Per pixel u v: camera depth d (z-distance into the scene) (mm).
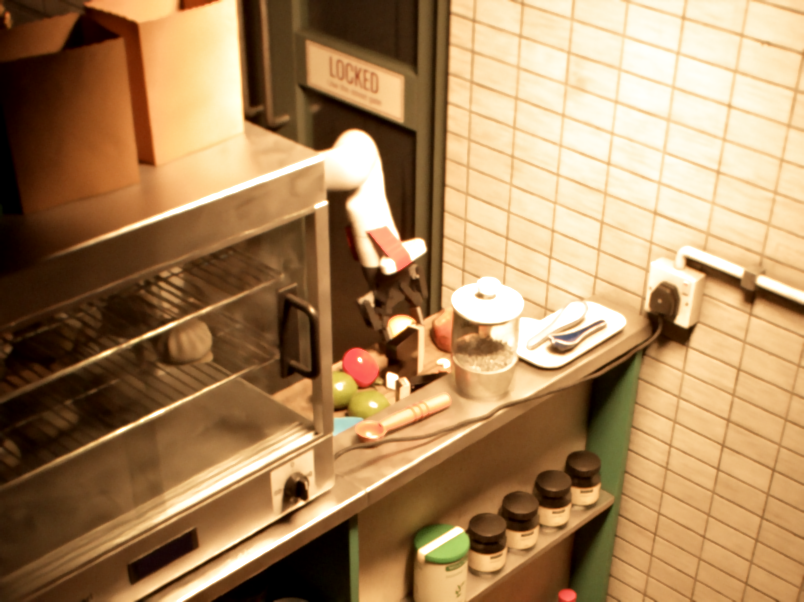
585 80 2021
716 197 1959
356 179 2033
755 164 1888
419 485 2003
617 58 1963
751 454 2146
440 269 2476
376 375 2178
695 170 1962
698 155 1946
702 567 2345
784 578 2224
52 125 1252
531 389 1953
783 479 2125
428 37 2264
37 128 1244
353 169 2020
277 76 2579
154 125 1358
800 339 1976
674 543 2365
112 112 1287
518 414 1942
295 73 2540
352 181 2035
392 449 1817
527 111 2128
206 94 1397
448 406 1896
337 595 1879
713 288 2041
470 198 2307
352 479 1758
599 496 2362
